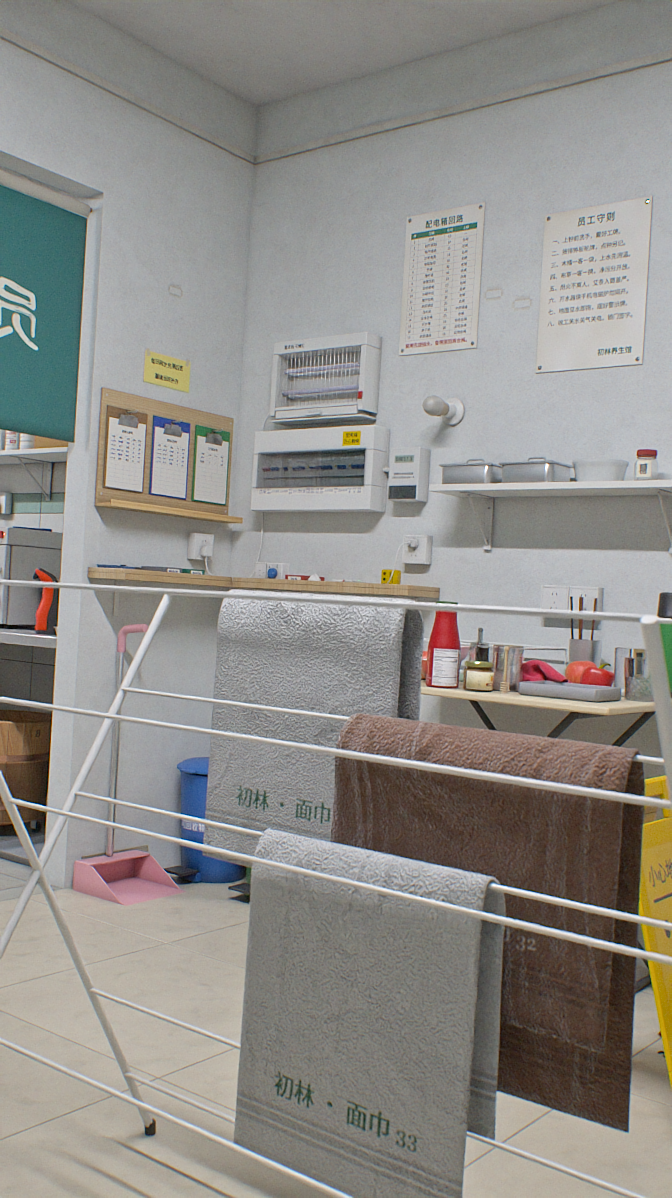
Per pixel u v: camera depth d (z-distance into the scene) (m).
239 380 3.997
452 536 3.459
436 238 3.522
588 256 3.210
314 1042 1.449
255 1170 1.843
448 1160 1.332
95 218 3.510
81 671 3.514
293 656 1.715
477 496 3.330
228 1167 1.848
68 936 1.780
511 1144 1.985
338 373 3.731
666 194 3.082
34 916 3.189
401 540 3.572
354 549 3.682
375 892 1.281
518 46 3.373
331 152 3.791
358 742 1.514
